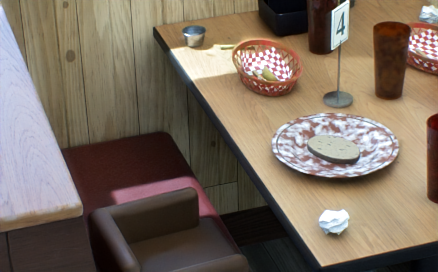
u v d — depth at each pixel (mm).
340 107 2419
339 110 2410
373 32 2763
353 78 2543
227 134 2338
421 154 2236
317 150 2229
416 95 2461
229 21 2849
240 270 2146
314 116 2341
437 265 2352
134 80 2903
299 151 2251
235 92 2500
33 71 2799
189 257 2306
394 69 2578
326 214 1999
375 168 2150
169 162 2811
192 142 3050
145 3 2809
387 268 3145
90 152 2867
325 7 2746
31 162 1717
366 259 1936
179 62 2648
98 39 2815
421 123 2349
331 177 2170
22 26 2733
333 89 2498
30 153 1741
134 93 2921
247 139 2311
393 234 1994
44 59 2793
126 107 2933
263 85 2477
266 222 3243
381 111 2400
